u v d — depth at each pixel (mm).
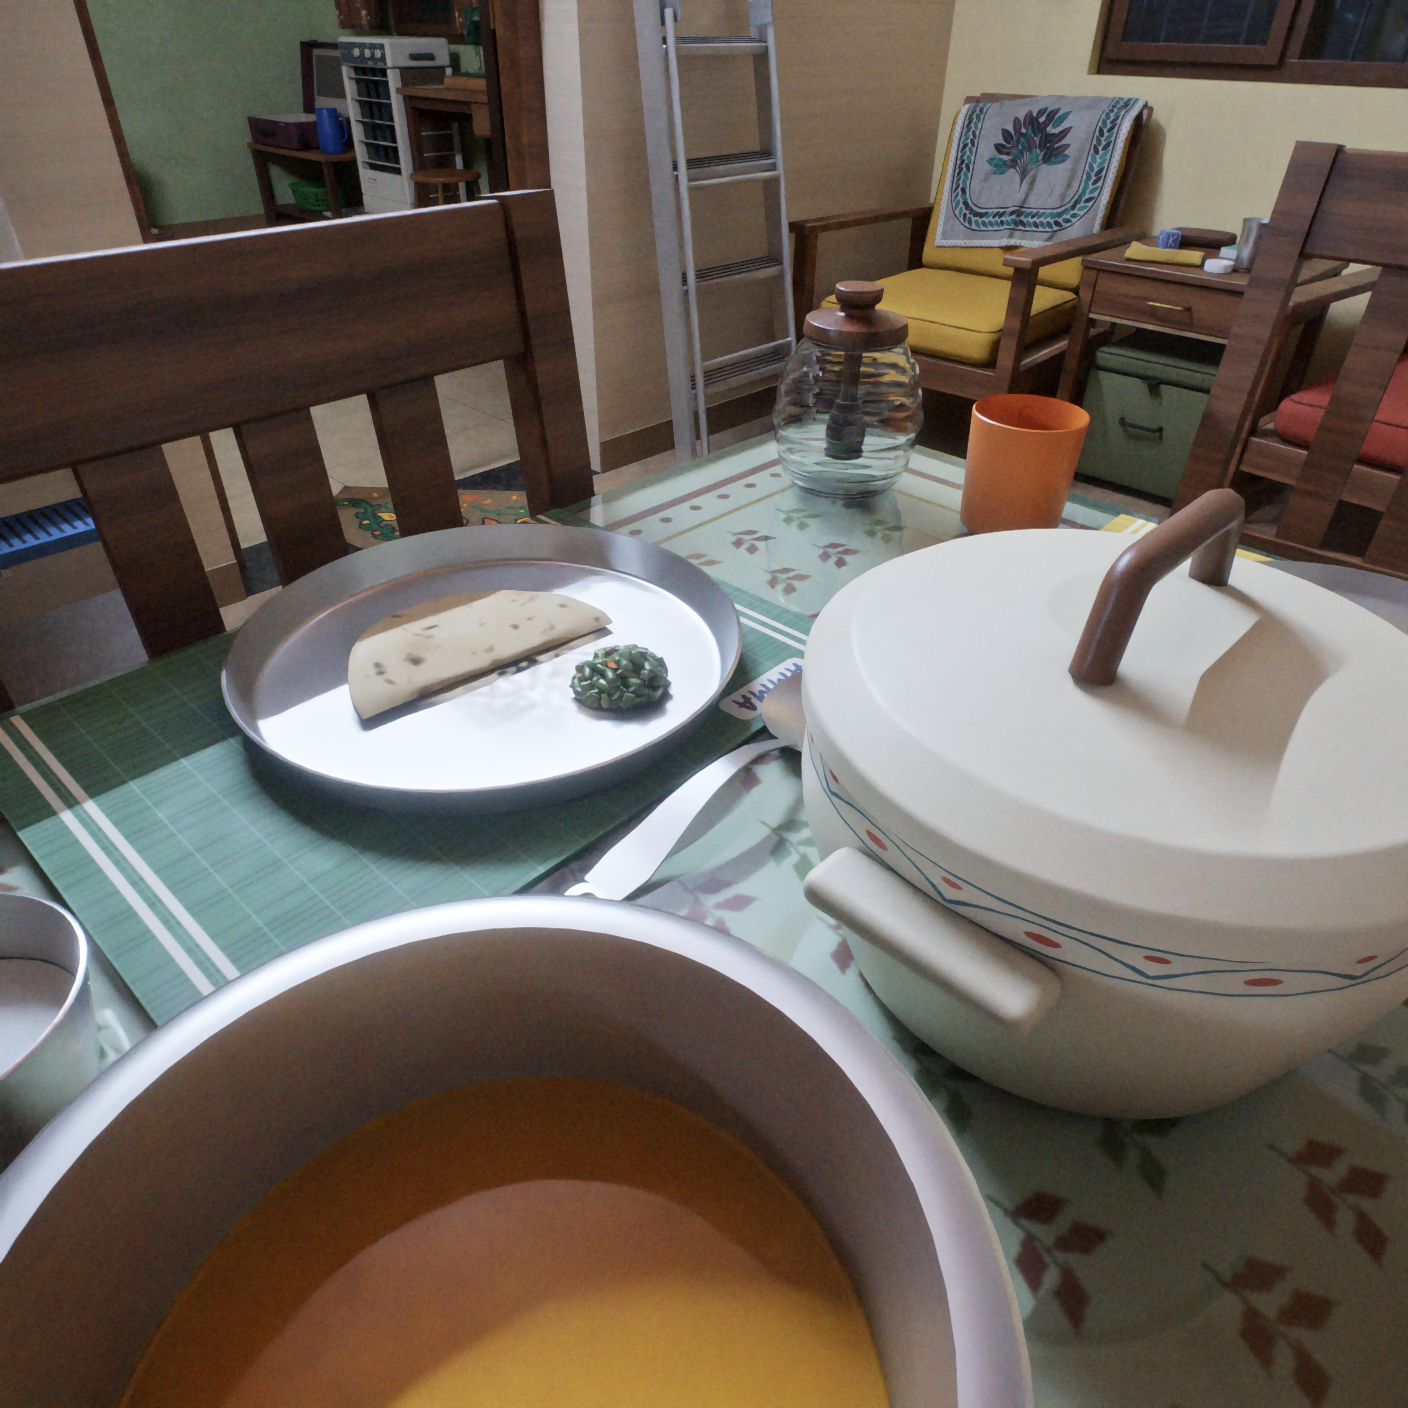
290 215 5619
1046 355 2606
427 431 630
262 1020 211
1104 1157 298
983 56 2941
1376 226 909
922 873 261
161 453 522
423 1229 224
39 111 1536
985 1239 170
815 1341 205
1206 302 2238
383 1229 224
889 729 267
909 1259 182
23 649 1698
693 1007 228
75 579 1854
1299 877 223
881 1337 200
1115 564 255
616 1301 212
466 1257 219
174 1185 205
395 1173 234
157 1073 195
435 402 628
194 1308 210
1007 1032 234
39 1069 270
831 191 2890
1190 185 2699
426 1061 244
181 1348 203
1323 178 918
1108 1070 267
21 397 466
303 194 5483
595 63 2180
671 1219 226
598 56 2178
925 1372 172
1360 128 2397
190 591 554
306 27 5295
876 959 307
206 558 2015
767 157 2478
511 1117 246
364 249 560
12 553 1354
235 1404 195
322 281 549
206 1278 215
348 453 2799
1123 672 266
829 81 2704
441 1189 231
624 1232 223
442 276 599
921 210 2969
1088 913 229
